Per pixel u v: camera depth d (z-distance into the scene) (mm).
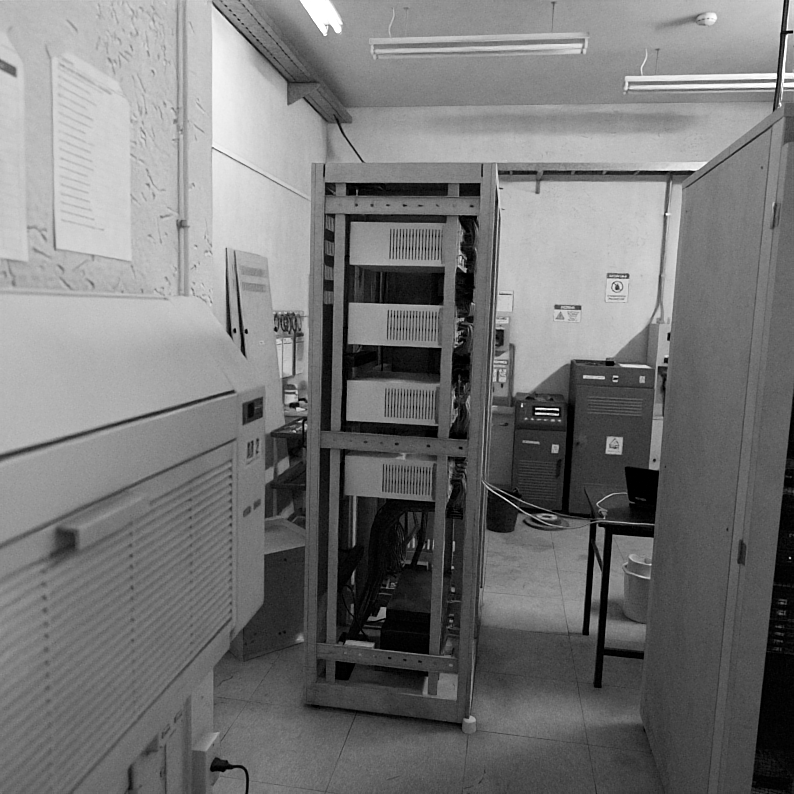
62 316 858
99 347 881
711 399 1994
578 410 5327
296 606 3320
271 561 3205
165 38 1319
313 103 5505
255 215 4538
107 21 1134
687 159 5661
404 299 3669
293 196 5284
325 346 2844
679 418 2352
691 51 4528
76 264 1088
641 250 5803
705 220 2159
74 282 1085
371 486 2679
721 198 2001
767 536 1629
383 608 3499
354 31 4382
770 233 1604
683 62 4727
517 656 3258
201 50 1468
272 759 2462
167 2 1319
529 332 6033
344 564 2947
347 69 5087
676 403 2405
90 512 762
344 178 2502
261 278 4602
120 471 825
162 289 1358
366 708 2737
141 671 901
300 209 5470
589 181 5805
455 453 2569
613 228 5818
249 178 4404
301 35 4475
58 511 713
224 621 1167
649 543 4948
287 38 4310
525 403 5474
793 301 1559
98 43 1114
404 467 2668
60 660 731
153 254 1317
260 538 1318
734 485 1756
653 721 2495
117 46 1166
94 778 804
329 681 2767
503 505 5019
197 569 1057
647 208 5756
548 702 2881
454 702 2674
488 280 2461
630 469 2992
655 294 5827
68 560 740
